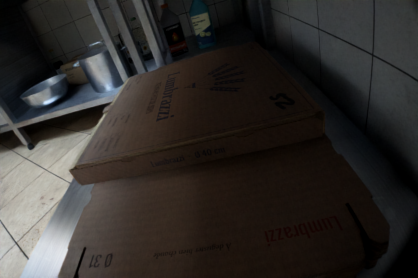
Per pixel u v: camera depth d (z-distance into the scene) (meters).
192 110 0.427
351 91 0.430
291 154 0.323
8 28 1.371
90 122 1.457
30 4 1.539
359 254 0.187
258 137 0.334
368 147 0.379
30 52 1.533
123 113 0.512
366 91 0.377
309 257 0.203
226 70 0.543
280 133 0.329
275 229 0.239
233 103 0.404
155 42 1.011
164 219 0.295
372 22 0.312
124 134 0.428
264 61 0.520
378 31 0.304
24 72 1.447
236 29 1.338
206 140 0.346
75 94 1.371
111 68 1.171
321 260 0.197
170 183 0.348
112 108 0.557
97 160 0.380
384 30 0.290
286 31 0.745
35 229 0.779
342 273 0.186
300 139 0.333
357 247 0.193
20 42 1.456
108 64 1.158
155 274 0.235
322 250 0.204
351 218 0.219
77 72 1.477
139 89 0.614
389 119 0.326
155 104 0.501
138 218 0.309
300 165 0.301
